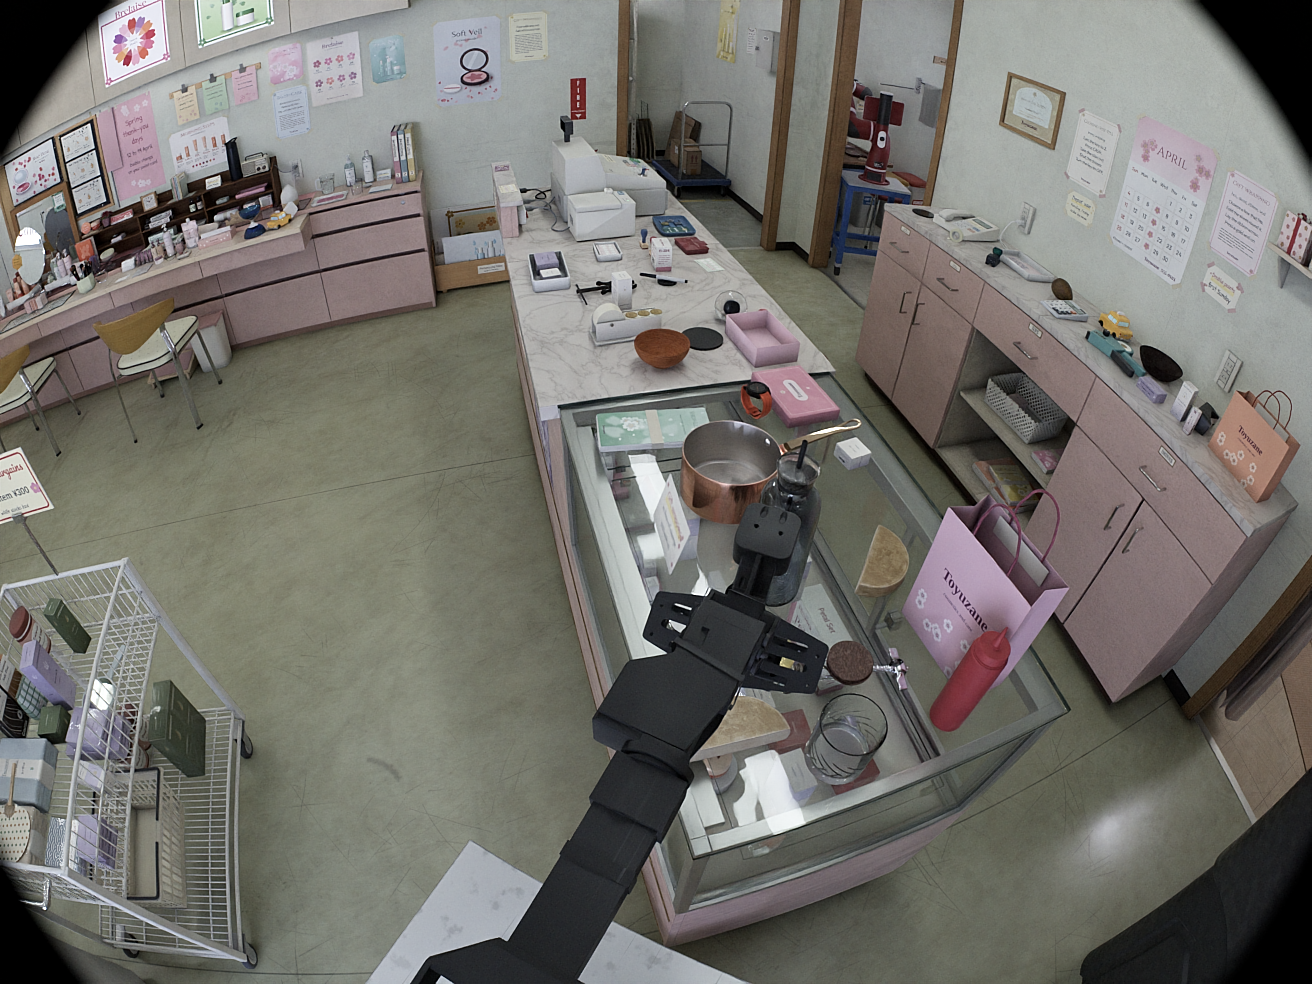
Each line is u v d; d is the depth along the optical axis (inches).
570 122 78.23
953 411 97.27
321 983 46.35
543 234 78.15
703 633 16.37
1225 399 58.29
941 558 33.17
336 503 94.30
